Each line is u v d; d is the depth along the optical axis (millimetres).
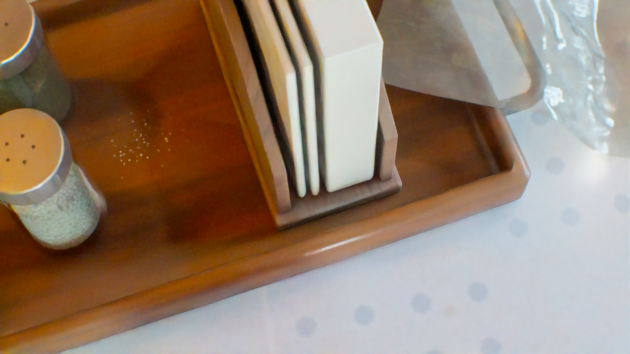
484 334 431
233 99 461
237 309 437
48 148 380
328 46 334
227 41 411
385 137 404
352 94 361
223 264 438
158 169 456
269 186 439
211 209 448
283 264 422
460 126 462
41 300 432
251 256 423
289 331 433
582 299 436
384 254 446
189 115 466
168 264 438
